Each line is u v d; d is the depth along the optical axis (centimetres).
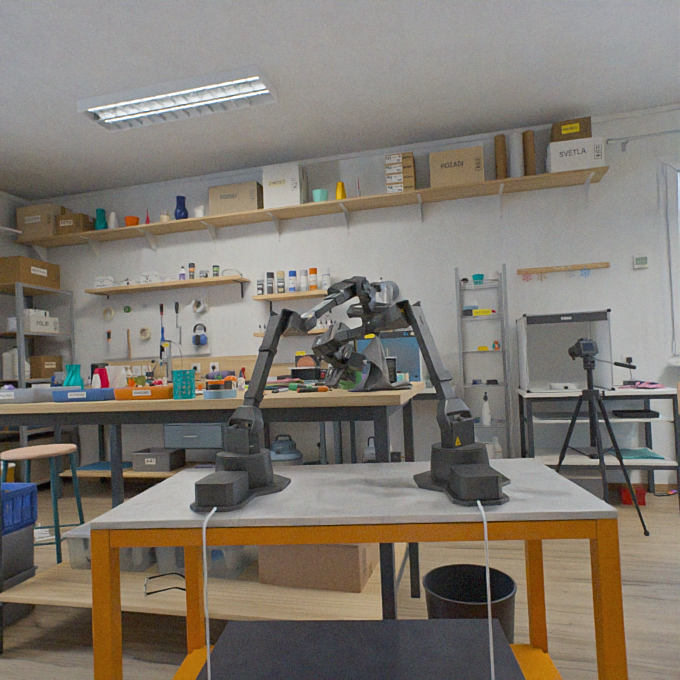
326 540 91.8
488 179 379.6
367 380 159.1
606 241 359.5
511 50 279.0
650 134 343.5
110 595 94.5
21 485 217.9
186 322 438.2
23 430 407.1
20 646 185.8
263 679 106.8
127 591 176.3
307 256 414.1
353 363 145.6
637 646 168.6
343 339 136.8
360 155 401.9
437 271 388.4
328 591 169.6
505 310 335.9
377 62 284.2
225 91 297.8
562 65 295.9
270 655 115.5
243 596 168.5
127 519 95.1
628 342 355.6
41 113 324.2
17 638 191.5
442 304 387.3
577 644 170.6
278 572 175.8
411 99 326.1
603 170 337.8
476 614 136.7
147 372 437.8
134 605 165.5
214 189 404.9
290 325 123.5
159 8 235.3
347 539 91.6
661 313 350.7
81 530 200.1
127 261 456.0
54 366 451.6
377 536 91.2
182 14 239.6
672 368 348.8
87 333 465.9
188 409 155.2
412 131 371.9
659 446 350.4
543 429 368.9
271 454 373.9
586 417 318.9
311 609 157.5
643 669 156.6
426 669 107.8
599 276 360.5
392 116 347.7
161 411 164.2
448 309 386.2
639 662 160.1
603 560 88.2
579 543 260.4
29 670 170.5
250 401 118.4
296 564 173.9
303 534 92.2
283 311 125.0
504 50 278.6
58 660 175.2
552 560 240.3
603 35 270.6
